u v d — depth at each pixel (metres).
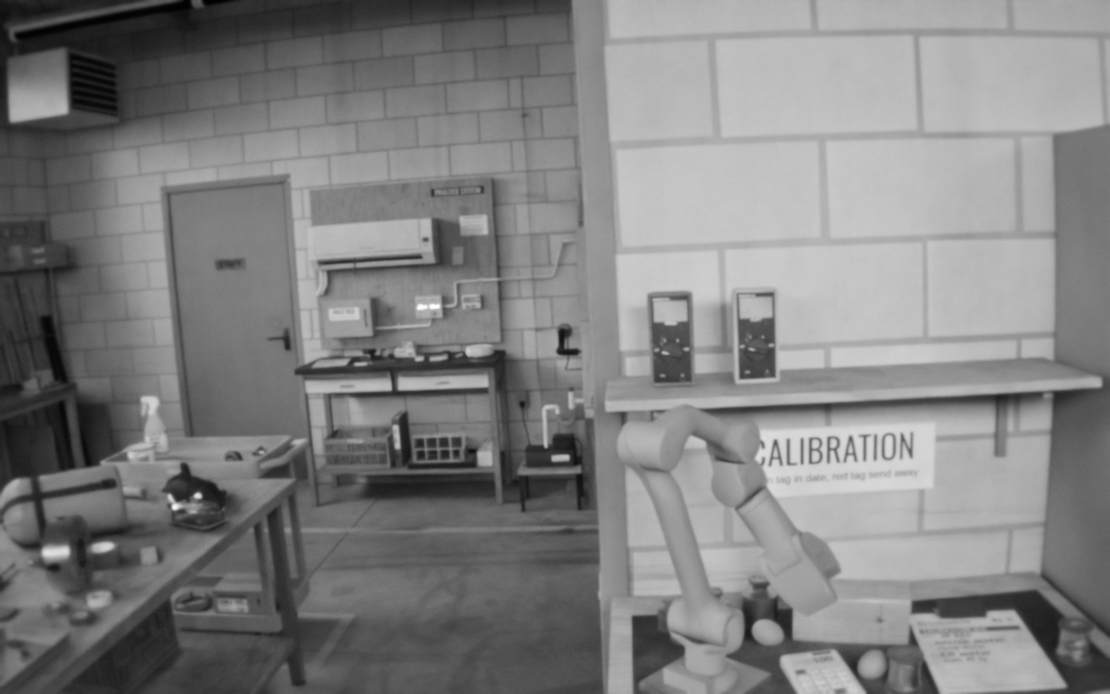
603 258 1.661
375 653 3.390
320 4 5.422
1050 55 1.535
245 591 3.418
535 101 5.395
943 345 1.633
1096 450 1.445
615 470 1.716
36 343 5.499
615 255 1.666
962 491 1.668
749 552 1.724
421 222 5.314
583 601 3.807
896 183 1.599
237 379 5.836
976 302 1.615
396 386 5.249
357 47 5.441
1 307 5.187
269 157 5.590
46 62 4.816
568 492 5.422
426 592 3.988
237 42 5.502
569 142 5.413
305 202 5.610
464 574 4.188
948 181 1.589
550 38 5.333
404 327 5.587
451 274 5.533
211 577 3.739
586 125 1.629
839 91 1.584
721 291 1.658
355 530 4.892
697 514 1.722
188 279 5.770
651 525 1.733
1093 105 1.540
